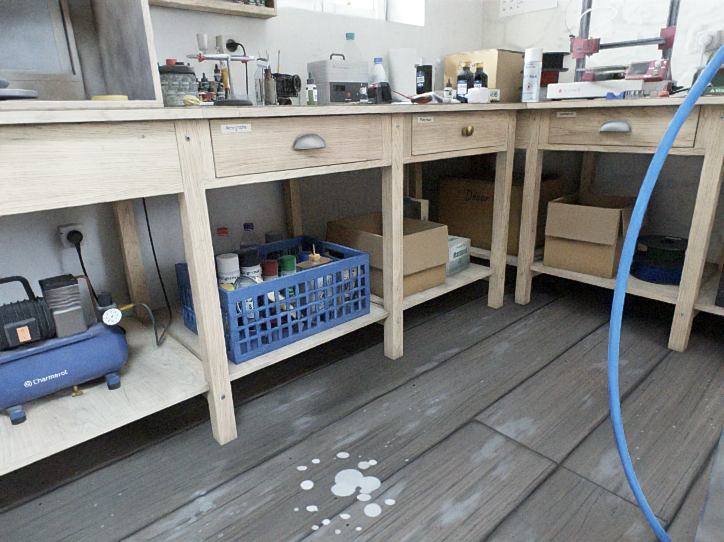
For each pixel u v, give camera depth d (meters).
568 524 0.927
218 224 1.704
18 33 0.972
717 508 0.223
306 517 0.960
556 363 1.510
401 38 2.090
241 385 1.436
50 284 1.021
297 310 1.307
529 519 0.940
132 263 1.462
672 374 1.431
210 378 1.121
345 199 2.076
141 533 0.933
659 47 1.643
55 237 1.375
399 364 1.530
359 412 1.290
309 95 1.142
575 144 1.667
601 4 2.010
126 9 0.908
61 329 1.042
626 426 1.205
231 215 1.730
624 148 1.547
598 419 1.236
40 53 1.002
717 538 0.225
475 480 1.044
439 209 2.302
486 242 2.141
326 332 1.383
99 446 1.186
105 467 1.114
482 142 1.625
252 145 1.057
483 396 1.348
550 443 1.151
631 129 1.515
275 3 1.589
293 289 1.563
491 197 2.068
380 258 1.564
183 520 0.960
